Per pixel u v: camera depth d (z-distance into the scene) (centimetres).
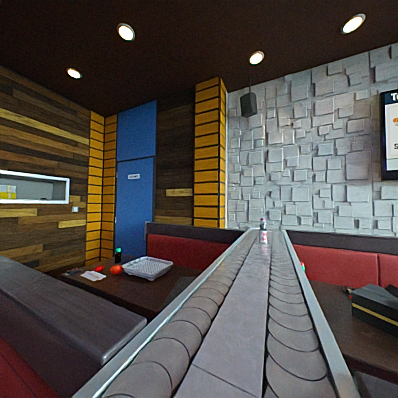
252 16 138.8
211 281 62.5
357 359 63.9
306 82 191.4
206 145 208.5
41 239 222.1
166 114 241.8
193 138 218.3
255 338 35.6
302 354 32.4
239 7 132.6
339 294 109.9
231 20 142.0
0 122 189.4
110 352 30.7
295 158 192.7
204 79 209.7
